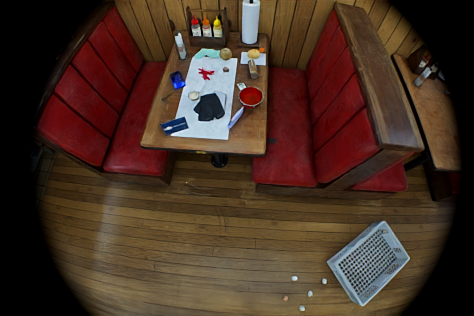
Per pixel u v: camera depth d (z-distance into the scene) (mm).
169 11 1316
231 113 1148
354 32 1020
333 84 1160
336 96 1140
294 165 1354
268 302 1399
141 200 1672
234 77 1259
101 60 1193
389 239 1531
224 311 1366
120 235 1549
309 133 1458
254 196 1718
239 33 1452
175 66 1292
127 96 1520
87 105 1121
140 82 1618
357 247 1560
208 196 1706
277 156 1376
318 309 1381
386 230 1526
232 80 1248
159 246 1532
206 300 1392
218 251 1536
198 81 1238
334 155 1086
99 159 1259
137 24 1405
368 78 870
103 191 1688
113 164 1321
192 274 1462
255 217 1648
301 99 1585
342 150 1009
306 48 1561
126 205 1649
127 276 1428
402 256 1454
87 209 1617
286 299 1388
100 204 1641
